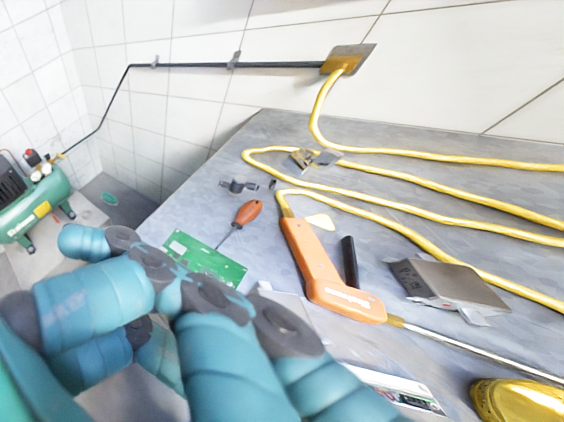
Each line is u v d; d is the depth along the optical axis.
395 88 0.362
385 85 0.368
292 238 0.300
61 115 1.191
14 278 1.279
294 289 0.274
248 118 0.580
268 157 0.427
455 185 0.292
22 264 1.046
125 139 1.145
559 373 0.179
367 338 0.227
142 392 0.757
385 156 0.351
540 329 0.196
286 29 0.420
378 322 0.221
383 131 0.382
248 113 0.572
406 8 0.311
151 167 1.112
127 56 0.780
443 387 0.193
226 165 0.449
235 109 0.592
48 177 0.943
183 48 0.602
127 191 1.459
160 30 0.622
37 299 0.052
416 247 0.263
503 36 0.272
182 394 0.068
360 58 0.360
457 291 0.212
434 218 0.271
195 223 0.383
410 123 0.372
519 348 0.193
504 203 0.256
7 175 0.768
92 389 0.808
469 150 0.316
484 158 0.295
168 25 0.595
